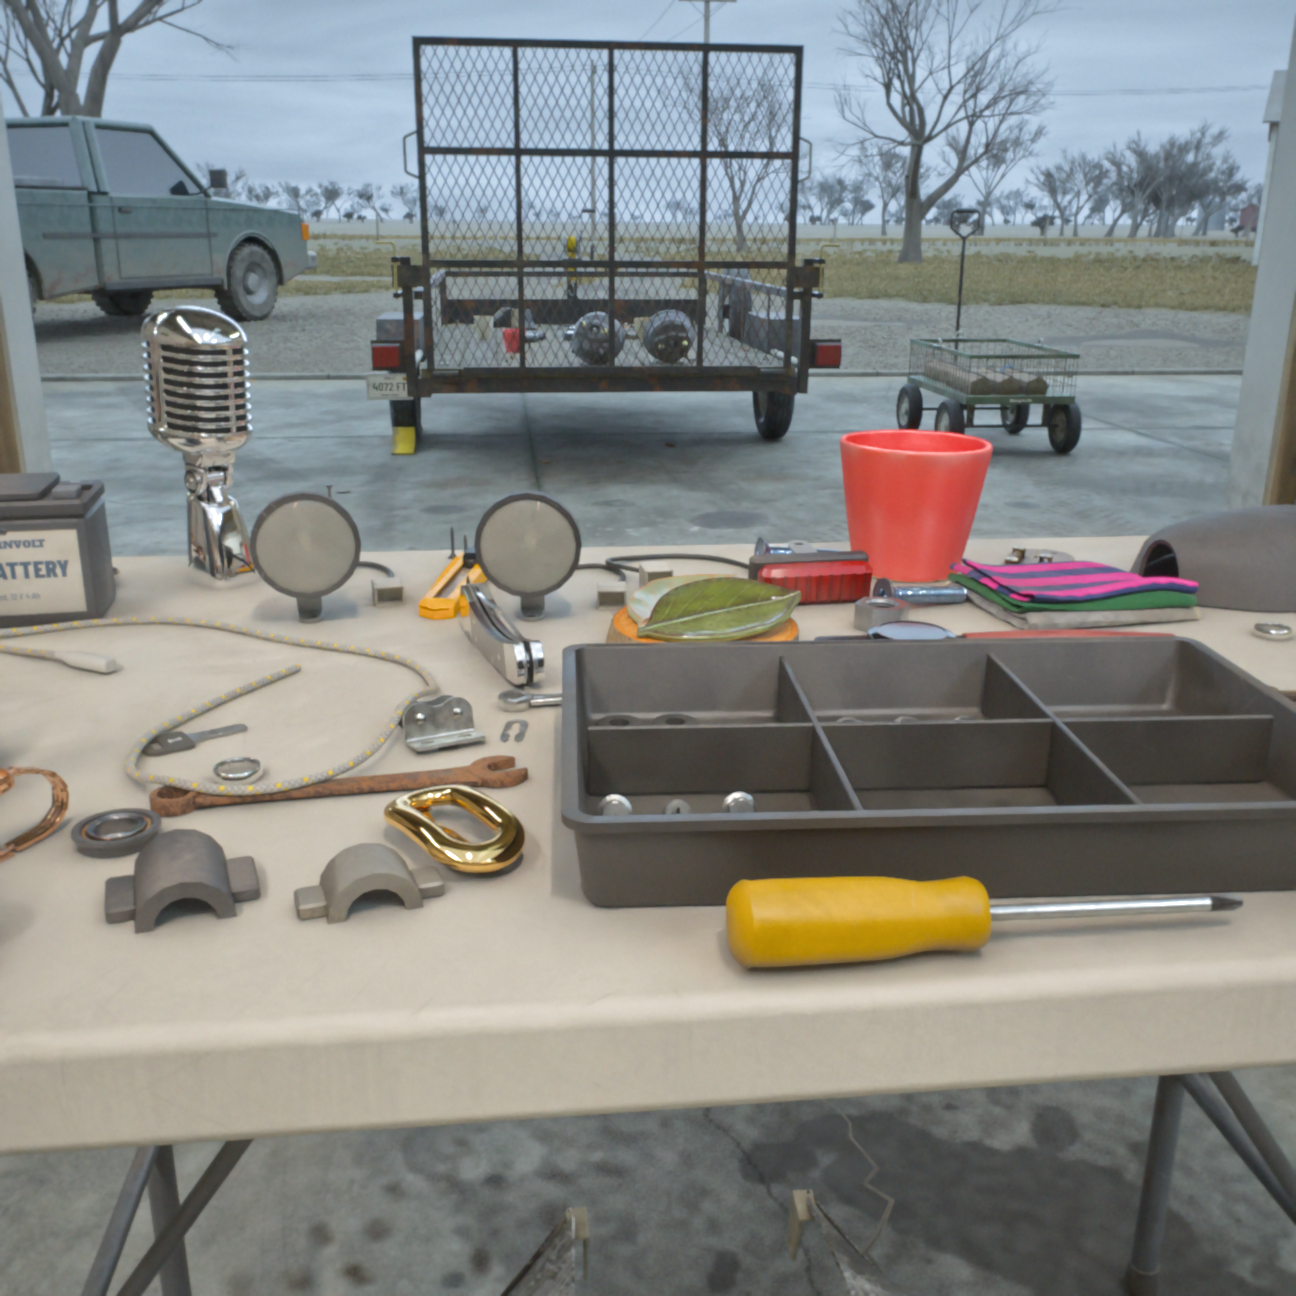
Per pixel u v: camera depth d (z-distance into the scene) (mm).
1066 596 814
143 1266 802
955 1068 441
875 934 432
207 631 801
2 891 488
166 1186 1084
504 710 673
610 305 5003
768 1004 427
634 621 771
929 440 971
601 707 655
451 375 5016
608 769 562
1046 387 5806
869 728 563
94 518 815
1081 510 4755
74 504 786
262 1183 1388
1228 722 574
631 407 7385
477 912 476
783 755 565
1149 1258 1233
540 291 19912
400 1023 413
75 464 5517
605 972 438
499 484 5155
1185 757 578
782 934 426
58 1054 401
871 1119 1494
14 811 554
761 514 4648
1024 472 5491
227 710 671
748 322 6371
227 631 802
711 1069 430
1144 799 568
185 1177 1395
